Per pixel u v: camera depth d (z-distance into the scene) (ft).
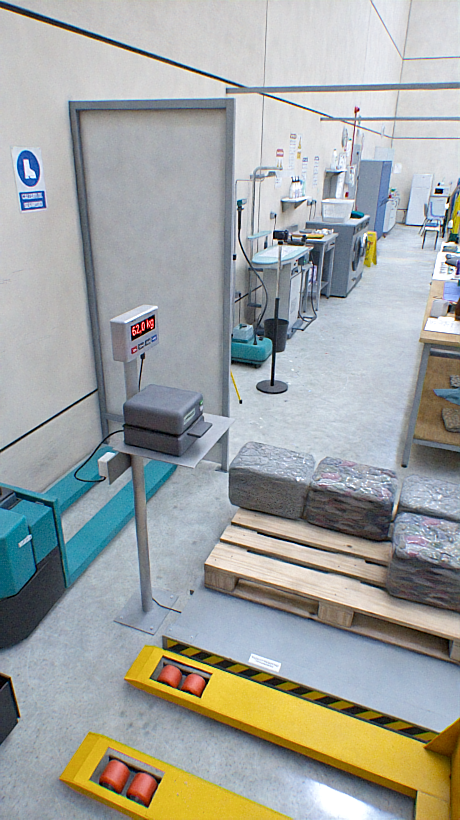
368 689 6.450
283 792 5.523
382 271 31.221
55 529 7.426
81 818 5.275
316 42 22.298
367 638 7.136
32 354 9.384
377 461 11.601
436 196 51.494
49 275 9.435
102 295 10.579
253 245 19.377
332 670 6.681
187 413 5.641
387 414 13.745
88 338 10.866
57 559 7.521
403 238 44.426
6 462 9.251
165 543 9.029
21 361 9.156
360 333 20.072
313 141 24.666
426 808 5.160
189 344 10.297
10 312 8.713
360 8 28.950
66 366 10.350
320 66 23.526
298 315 21.760
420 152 51.783
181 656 6.675
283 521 8.640
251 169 17.828
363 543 8.181
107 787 5.390
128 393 6.123
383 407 14.128
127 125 8.991
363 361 17.306
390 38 40.382
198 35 12.893
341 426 13.084
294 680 6.361
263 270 18.730
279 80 18.859
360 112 34.297
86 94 9.504
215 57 13.935
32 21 8.077
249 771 5.706
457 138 50.244
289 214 23.072
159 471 10.567
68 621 7.490
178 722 6.185
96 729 6.092
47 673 6.736
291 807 5.397
